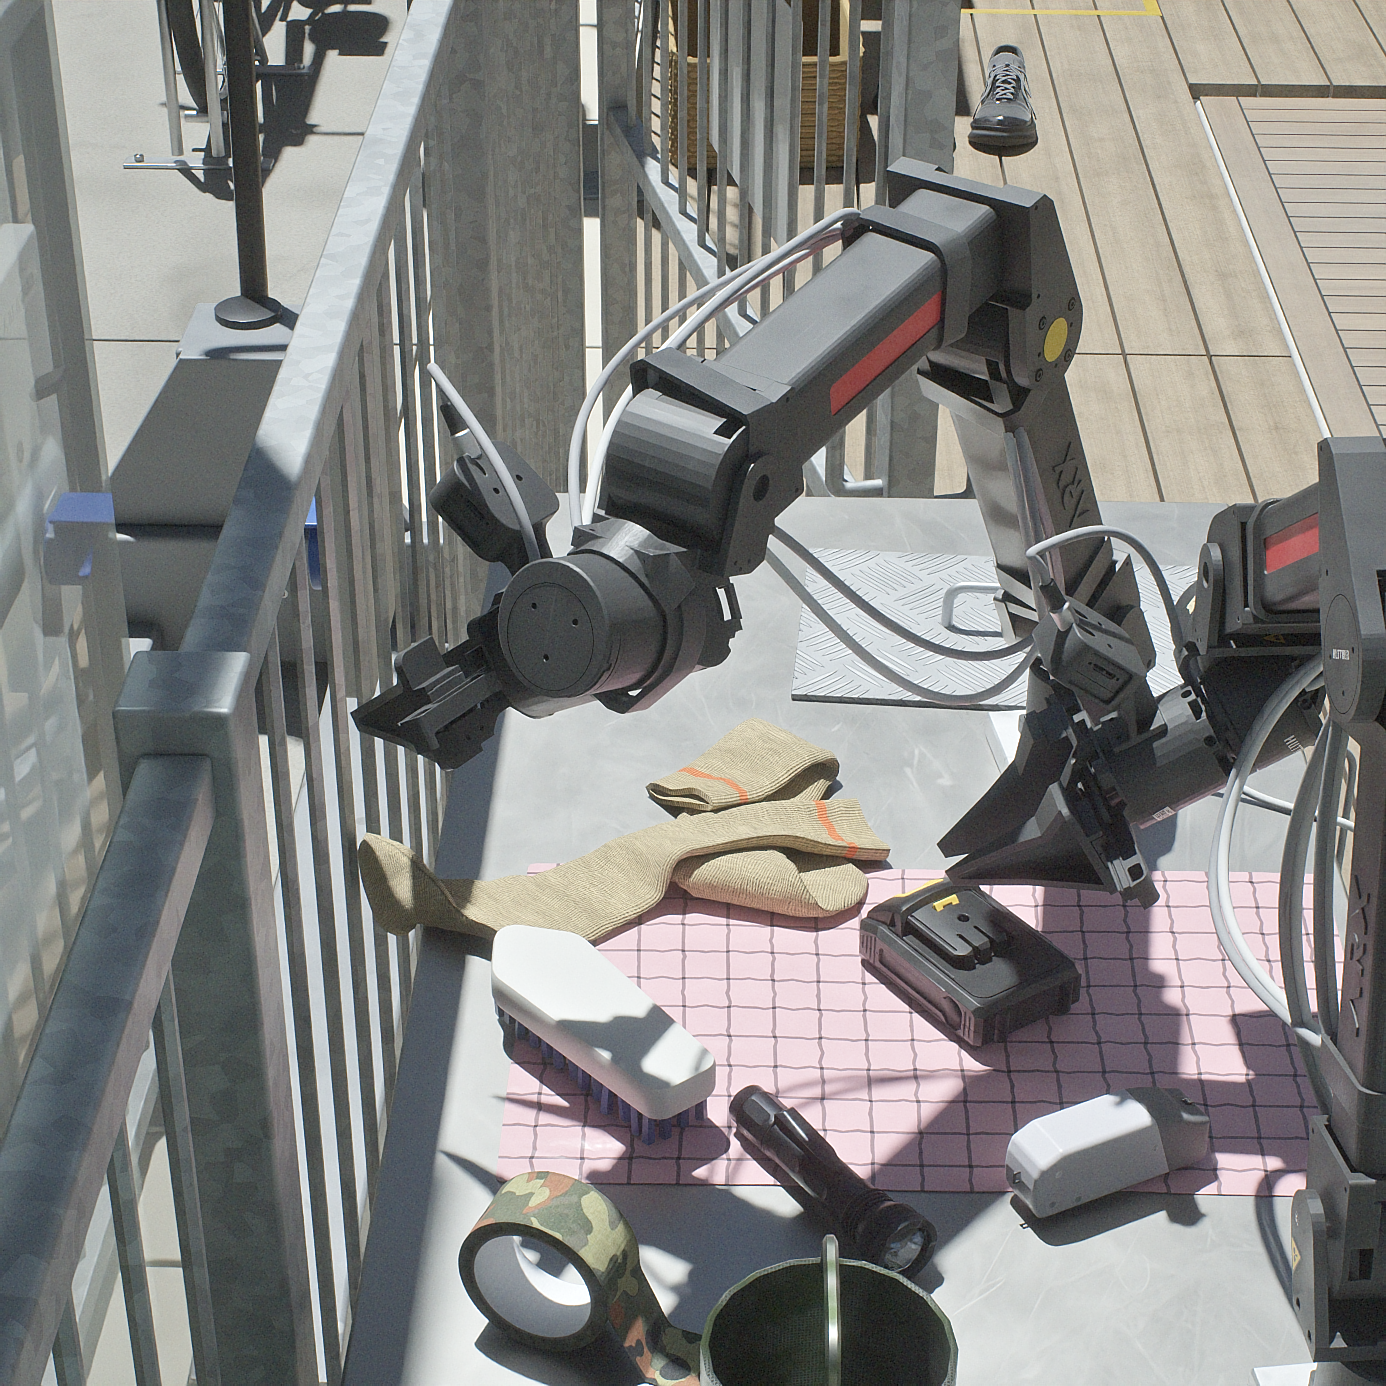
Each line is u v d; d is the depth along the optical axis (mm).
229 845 1149
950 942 1498
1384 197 4726
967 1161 1406
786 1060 1475
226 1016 1197
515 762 1725
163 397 3168
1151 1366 1286
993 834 1430
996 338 1403
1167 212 4661
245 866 1156
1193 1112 1389
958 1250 1352
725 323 2748
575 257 3372
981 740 1750
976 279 1362
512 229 2693
